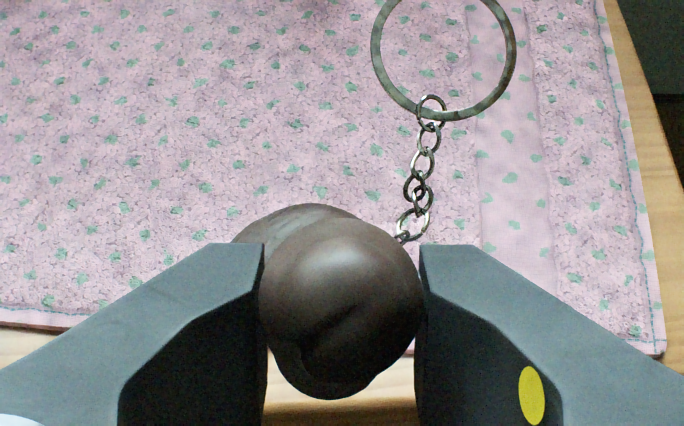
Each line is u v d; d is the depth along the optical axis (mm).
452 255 136
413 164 175
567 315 113
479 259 134
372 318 110
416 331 127
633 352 102
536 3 405
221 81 373
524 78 378
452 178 348
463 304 117
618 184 348
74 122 360
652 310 317
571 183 348
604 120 366
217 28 391
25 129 358
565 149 357
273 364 308
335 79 375
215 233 332
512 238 333
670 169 358
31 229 331
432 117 174
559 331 108
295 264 114
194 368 113
